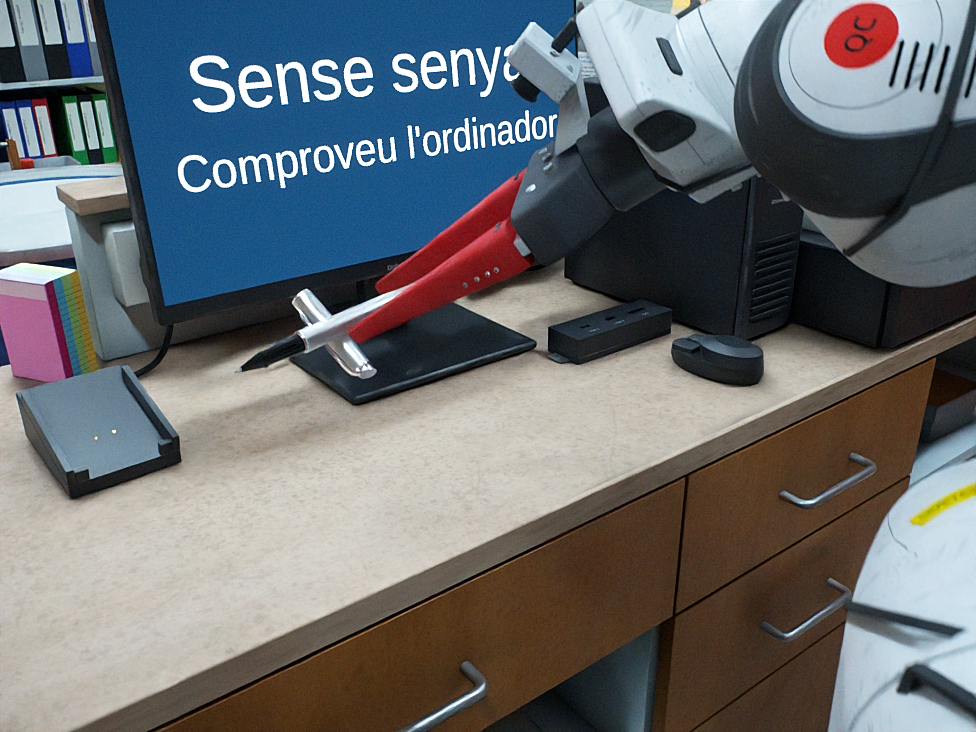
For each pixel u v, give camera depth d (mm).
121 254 935
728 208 982
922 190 304
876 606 262
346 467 790
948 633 223
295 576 650
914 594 248
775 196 970
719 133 425
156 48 777
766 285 1015
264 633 595
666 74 408
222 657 575
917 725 208
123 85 768
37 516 725
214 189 835
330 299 1157
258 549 681
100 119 3360
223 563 665
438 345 1009
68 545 688
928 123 292
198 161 821
